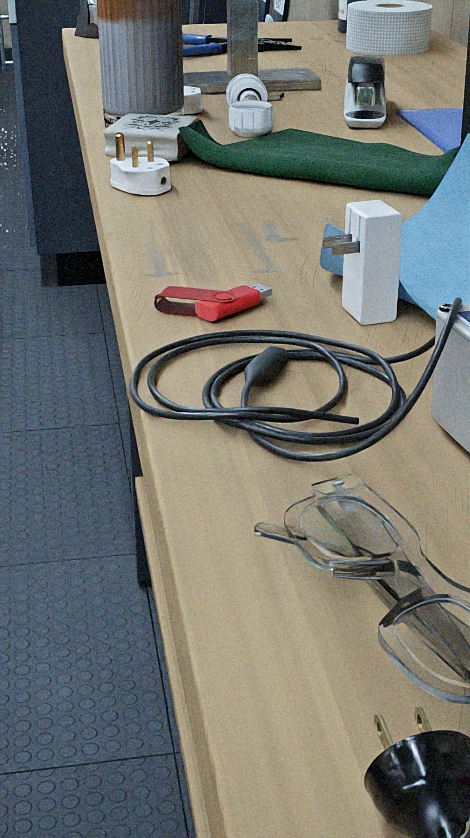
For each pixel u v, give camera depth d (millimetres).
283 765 355
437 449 532
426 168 900
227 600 430
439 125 1071
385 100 1126
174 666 1436
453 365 517
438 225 815
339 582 440
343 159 969
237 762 356
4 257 3419
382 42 1400
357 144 1020
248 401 576
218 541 465
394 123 1094
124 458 2348
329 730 369
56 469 2308
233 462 522
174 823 1496
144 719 1668
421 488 501
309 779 350
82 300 3113
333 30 1568
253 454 528
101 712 1682
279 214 846
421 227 811
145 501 1782
